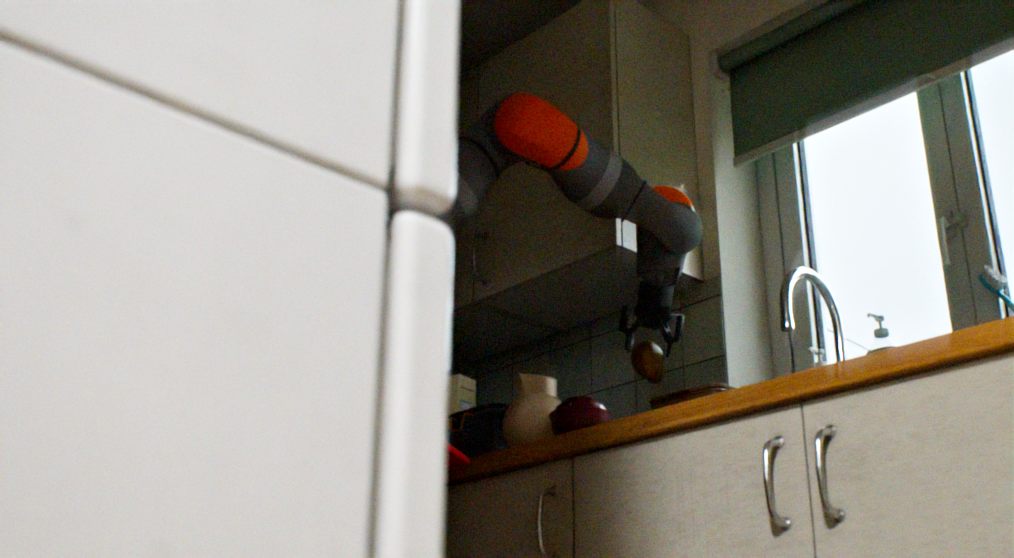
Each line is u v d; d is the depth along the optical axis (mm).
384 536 670
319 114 716
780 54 2795
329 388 663
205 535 582
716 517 1784
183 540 573
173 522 572
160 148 627
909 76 2488
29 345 545
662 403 2440
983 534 1462
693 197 2771
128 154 612
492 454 2193
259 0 707
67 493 538
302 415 644
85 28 615
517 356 3135
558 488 2064
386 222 762
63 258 569
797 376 1715
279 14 716
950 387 1550
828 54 2677
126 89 629
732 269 2712
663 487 1881
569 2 3149
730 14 2884
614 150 2595
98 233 587
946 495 1513
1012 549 1430
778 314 2740
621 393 2800
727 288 2673
